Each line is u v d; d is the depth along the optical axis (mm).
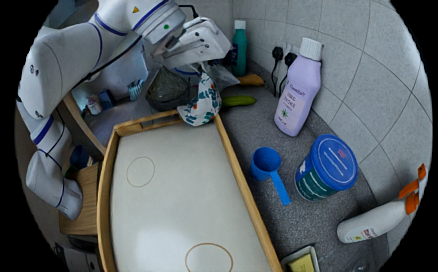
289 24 321
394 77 74
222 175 256
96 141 1101
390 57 66
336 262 98
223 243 164
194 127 347
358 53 149
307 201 228
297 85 266
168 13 148
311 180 200
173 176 251
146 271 104
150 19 139
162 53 256
